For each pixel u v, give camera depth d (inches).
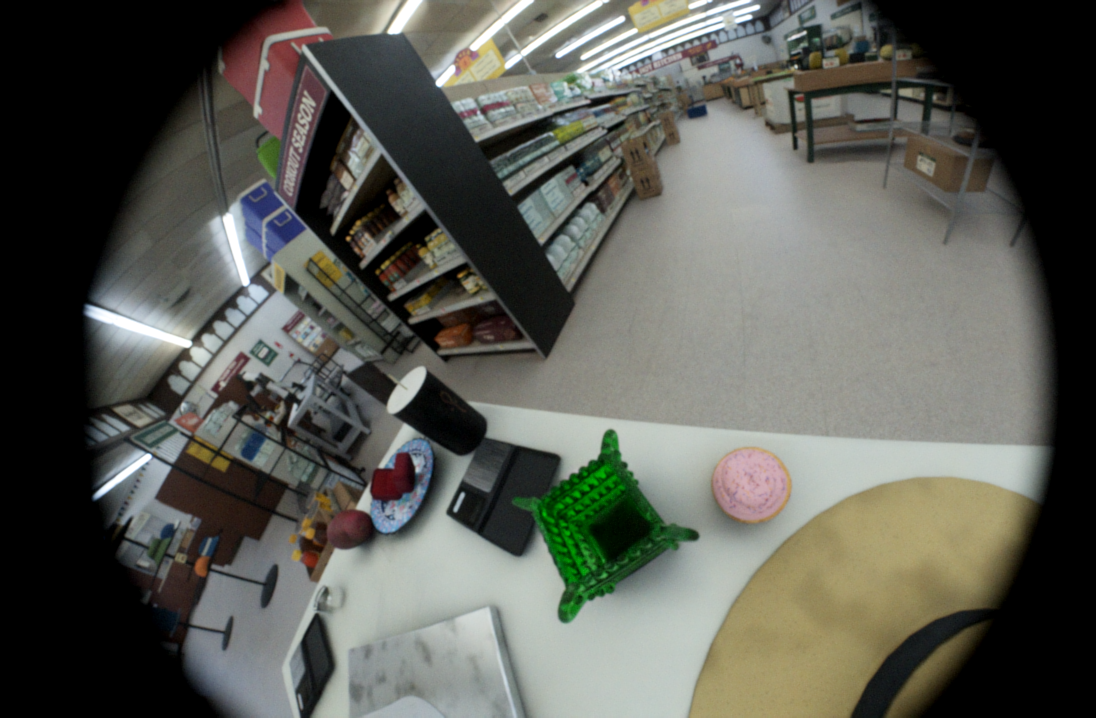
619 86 125.73
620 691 5.67
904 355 27.28
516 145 78.95
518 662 7.29
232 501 86.64
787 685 3.85
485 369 77.53
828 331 36.46
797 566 5.69
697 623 6.18
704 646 5.67
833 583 4.84
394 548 13.22
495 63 103.60
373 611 10.91
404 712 5.73
